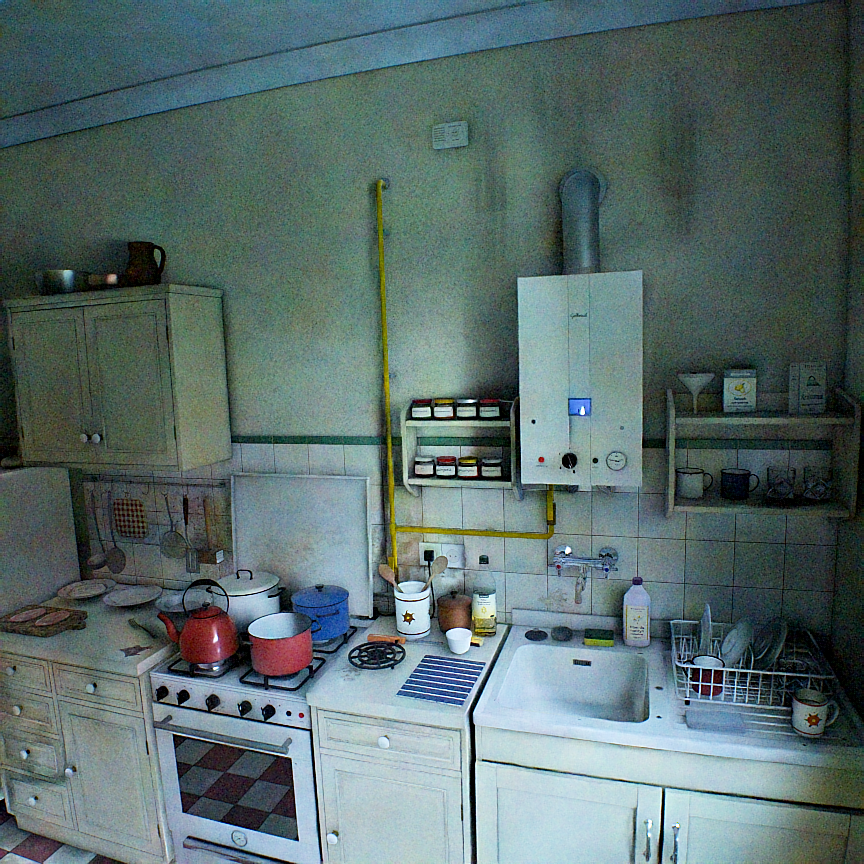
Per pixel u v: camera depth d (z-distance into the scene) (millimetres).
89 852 2301
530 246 2089
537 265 2090
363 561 2353
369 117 2196
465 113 2095
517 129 2052
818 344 1868
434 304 2212
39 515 2603
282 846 1982
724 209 1899
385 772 1816
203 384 2356
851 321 1791
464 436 2240
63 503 2720
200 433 2341
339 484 2364
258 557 2490
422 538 2331
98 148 2558
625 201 1982
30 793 2316
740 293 1916
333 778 1875
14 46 1995
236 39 2068
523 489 2193
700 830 1565
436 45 2080
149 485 2682
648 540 2087
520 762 1703
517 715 1694
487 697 1788
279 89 2284
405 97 2149
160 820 2121
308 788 1918
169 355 2210
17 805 2357
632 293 1795
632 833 1621
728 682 1770
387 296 2260
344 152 2240
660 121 1920
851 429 1707
